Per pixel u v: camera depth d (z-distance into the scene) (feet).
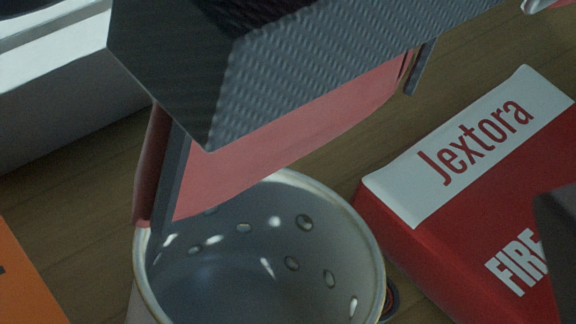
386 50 1.197
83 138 2.207
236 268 2.059
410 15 1.178
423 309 2.138
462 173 2.190
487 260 2.072
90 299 1.991
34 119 2.048
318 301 2.037
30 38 1.873
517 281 2.057
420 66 1.381
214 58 1.014
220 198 1.299
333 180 2.283
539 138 2.297
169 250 1.967
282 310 2.025
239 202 1.961
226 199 1.313
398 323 2.106
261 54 1.020
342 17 1.078
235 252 2.066
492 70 2.590
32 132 2.072
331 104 1.236
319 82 1.140
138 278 1.734
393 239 2.130
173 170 1.167
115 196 2.140
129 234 2.094
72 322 1.956
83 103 2.120
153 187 1.211
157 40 1.069
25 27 1.851
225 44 0.993
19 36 1.850
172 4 1.027
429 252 2.080
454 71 2.560
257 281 2.052
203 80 1.040
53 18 1.883
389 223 2.121
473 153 2.230
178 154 1.149
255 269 2.066
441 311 2.145
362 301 1.850
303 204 1.948
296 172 1.933
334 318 1.986
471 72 2.570
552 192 0.427
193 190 1.252
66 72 2.016
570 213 0.402
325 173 2.290
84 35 1.976
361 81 1.262
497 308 2.026
